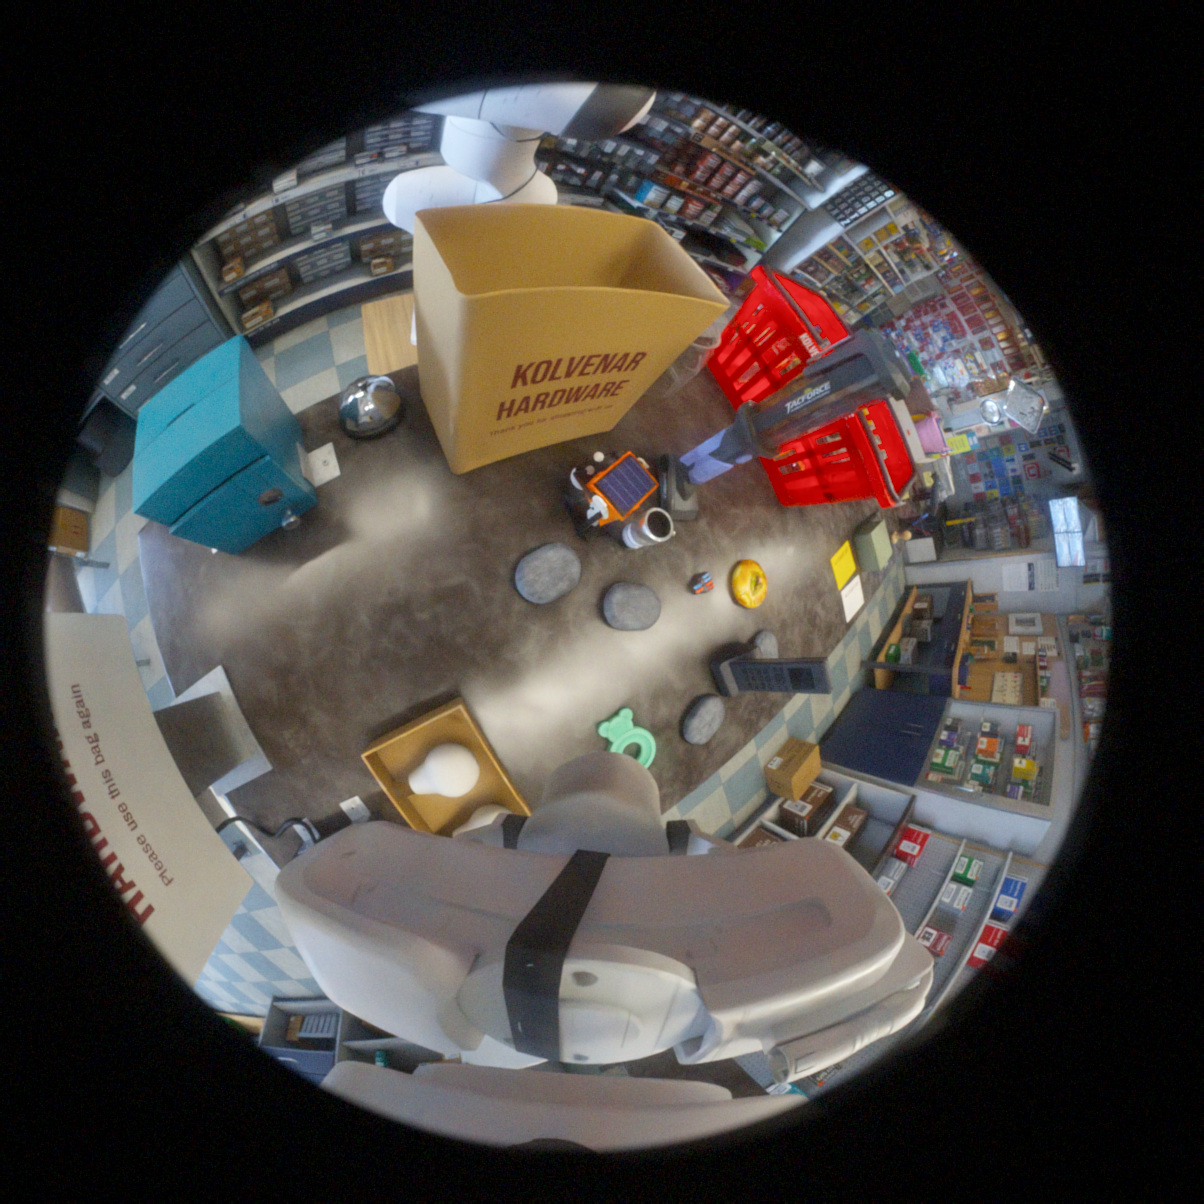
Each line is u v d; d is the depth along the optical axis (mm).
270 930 708
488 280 200
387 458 321
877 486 325
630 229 171
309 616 292
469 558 356
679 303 170
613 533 415
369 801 308
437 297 139
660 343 226
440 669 344
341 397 263
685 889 80
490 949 56
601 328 185
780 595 527
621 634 417
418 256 129
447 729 341
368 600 317
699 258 1265
